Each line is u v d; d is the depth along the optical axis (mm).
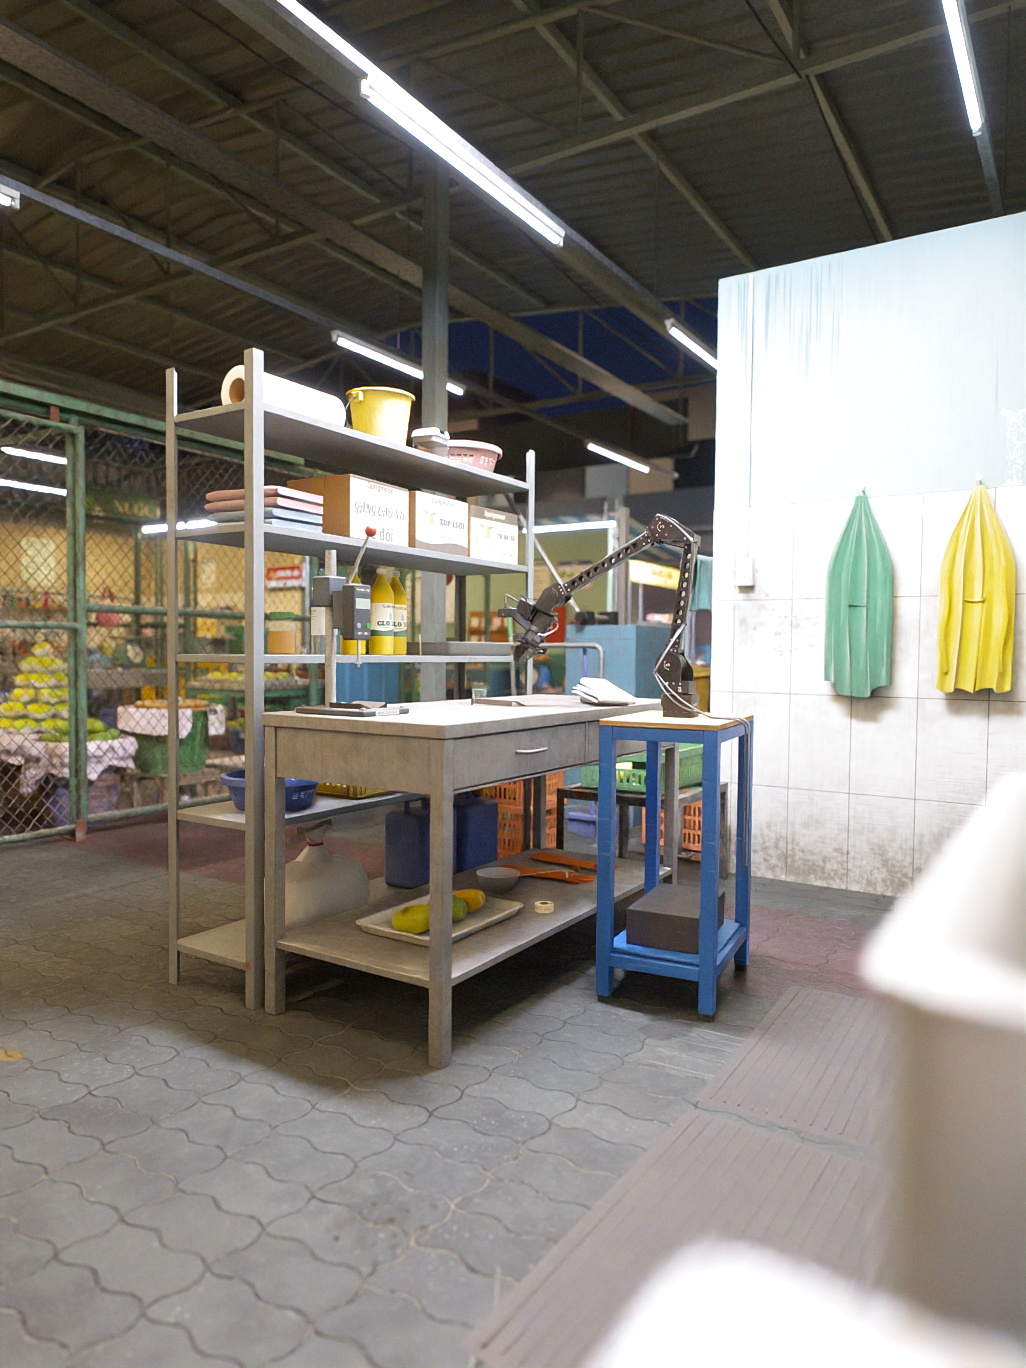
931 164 6334
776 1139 1790
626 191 7192
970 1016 285
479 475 3231
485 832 3467
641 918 2502
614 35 5255
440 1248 1456
